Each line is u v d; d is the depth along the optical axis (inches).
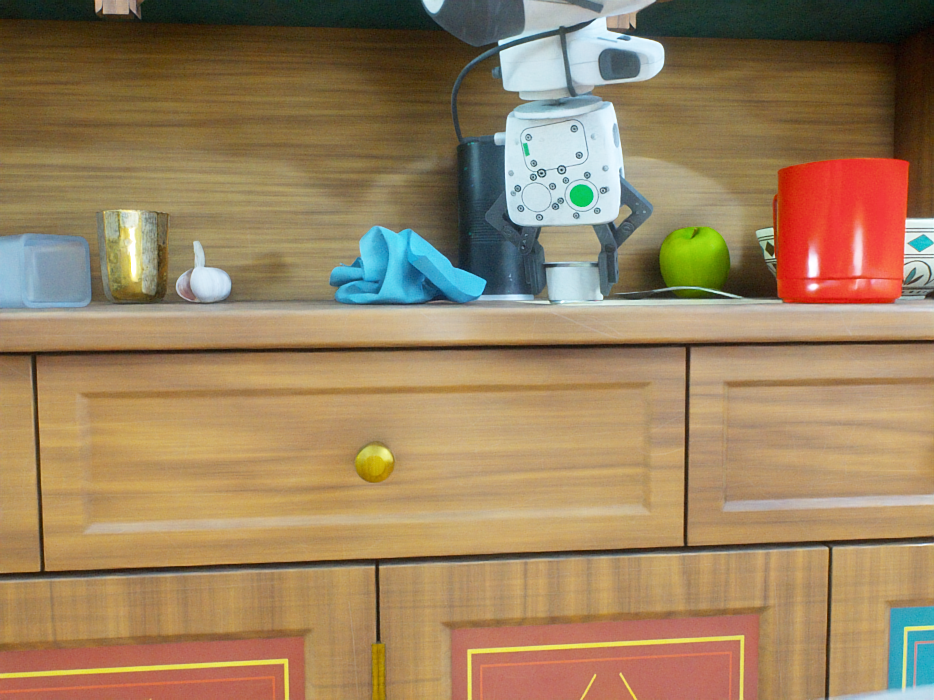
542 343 23.72
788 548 25.87
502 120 41.36
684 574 25.47
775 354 25.29
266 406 23.97
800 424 25.74
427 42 40.71
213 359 23.53
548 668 25.49
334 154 40.61
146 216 31.81
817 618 26.04
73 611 23.60
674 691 25.98
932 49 40.40
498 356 24.39
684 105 42.29
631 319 23.85
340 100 40.47
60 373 23.12
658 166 42.36
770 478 25.76
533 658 25.42
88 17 38.48
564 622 25.43
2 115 38.88
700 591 25.57
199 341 22.61
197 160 39.95
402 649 24.70
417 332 23.22
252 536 23.99
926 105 40.90
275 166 40.36
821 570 25.94
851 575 26.06
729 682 26.15
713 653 26.03
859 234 25.66
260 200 40.39
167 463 23.79
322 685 24.51
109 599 23.69
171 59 39.51
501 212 27.44
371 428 24.34
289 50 40.05
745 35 41.80
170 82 39.57
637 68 22.77
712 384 25.15
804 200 26.54
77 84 39.14
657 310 23.95
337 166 40.67
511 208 26.63
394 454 24.46
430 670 24.83
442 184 41.27
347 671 24.57
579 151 24.80
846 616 26.14
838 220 25.83
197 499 23.95
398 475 24.52
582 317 23.69
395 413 24.38
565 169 25.19
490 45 41.05
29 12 37.74
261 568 24.29
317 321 22.91
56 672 23.93
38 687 23.90
